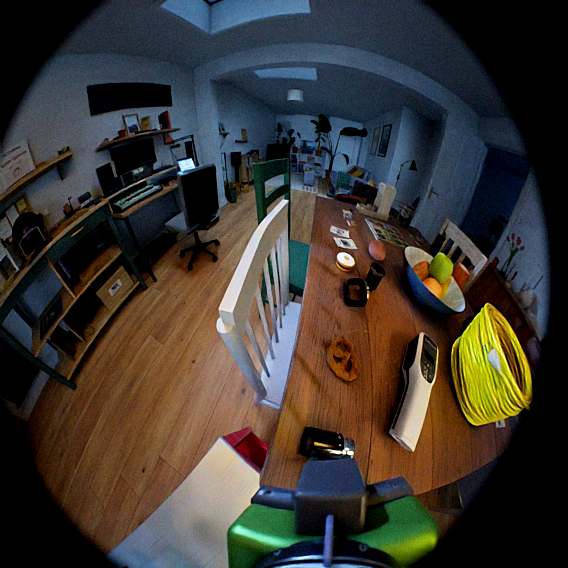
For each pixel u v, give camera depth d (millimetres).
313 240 529
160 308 1186
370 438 148
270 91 2646
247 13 484
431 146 1396
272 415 710
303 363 247
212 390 793
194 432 615
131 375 763
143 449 473
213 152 2178
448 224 493
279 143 5611
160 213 1848
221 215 2526
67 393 460
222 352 965
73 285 699
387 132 2087
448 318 269
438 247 469
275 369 493
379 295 350
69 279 746
